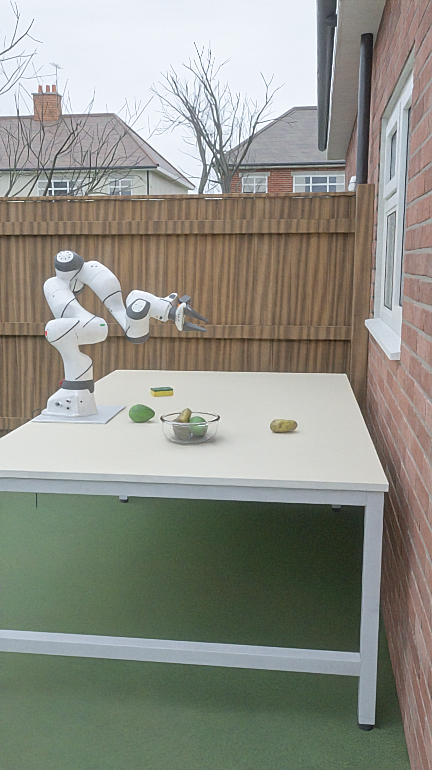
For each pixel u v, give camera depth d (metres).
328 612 2.765
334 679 2.325
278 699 2.220
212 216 3.934
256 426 2.585
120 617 2.729
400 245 2.823
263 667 2.078
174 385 3.435
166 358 4.124
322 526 3.653
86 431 2.514
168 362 4.119
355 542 3.447
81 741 2.031
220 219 3.926
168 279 4.031
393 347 2.469
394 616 2.355
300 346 3.992
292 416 2.749
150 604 2.831
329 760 1.952
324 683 2.304
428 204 1.822
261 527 3.641
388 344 2.569
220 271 3.978
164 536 3.525
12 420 4.295
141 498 4.087
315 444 2.331
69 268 2.823
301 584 3.002
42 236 4.102
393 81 2.811
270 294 3.966
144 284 4.062
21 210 4.091
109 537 3.514
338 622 2.689
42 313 4.185
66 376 2.724
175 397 3.134
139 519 3.756
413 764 1.871
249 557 3.274
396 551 2.337
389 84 2.978
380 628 2.645
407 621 2.040
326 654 2.074
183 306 2.734
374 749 1.996
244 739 2.037
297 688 2.277
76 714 2.150
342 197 3.812
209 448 2.284
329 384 3.455
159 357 4.125
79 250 4.078
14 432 2.502
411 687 1.930
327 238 3.865
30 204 4.072
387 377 2.754
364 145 3.868
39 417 2.701
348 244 3.847
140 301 2.748
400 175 2.775
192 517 3.784
